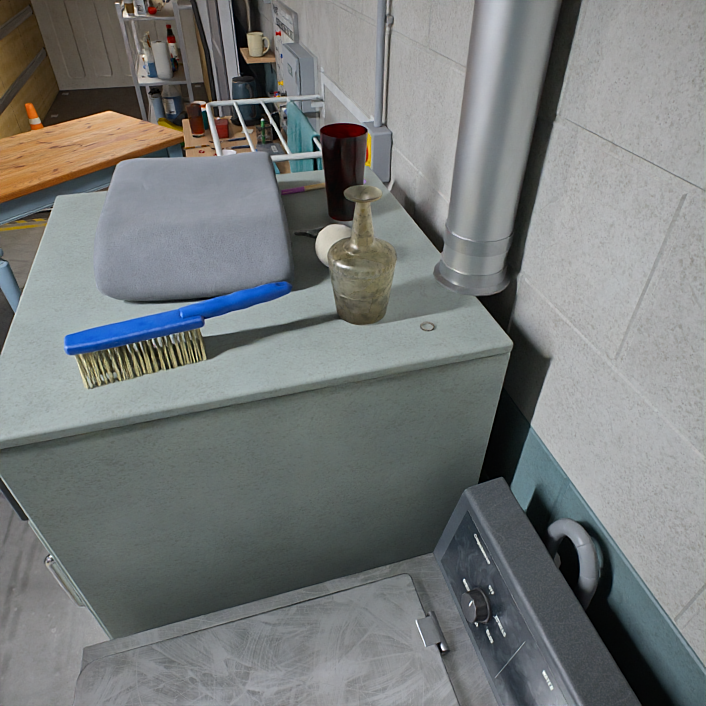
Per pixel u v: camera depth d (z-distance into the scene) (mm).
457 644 813
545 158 717
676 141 515
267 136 2643
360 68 1414
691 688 624
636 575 687
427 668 767
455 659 797
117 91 6698
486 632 771
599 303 662
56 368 677
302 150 1626
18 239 3687
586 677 619
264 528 837
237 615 843
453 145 971
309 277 852
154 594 866
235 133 2770
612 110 587
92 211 1029
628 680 739
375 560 1003
